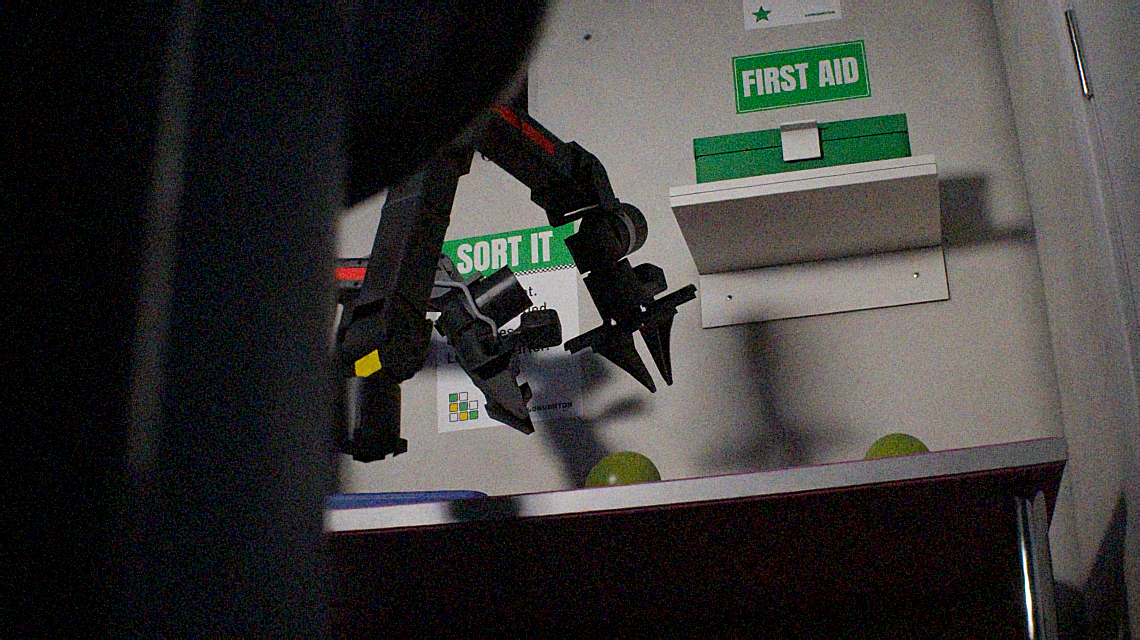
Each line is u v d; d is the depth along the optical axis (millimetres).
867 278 1999
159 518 183
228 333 207
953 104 2076
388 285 1336
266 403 215
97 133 156
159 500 184
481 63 314
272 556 210
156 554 181
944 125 2066
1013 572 1293
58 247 150
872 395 1940
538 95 2248
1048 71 1546
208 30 214
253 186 221
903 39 2136
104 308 149
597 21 2276
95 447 144
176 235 198
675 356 2029
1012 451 1293
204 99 210
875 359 1958
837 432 1932
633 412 2012
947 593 1768
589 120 2209
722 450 1961
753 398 1978
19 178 154
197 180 205
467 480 2031
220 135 213
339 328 1330
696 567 1574
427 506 1409
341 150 275
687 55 2213
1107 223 1215
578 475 1995
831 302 1999
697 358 2020
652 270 1755
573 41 2272
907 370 1941
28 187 153
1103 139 1232
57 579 136
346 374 1288
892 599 1782
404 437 2079
